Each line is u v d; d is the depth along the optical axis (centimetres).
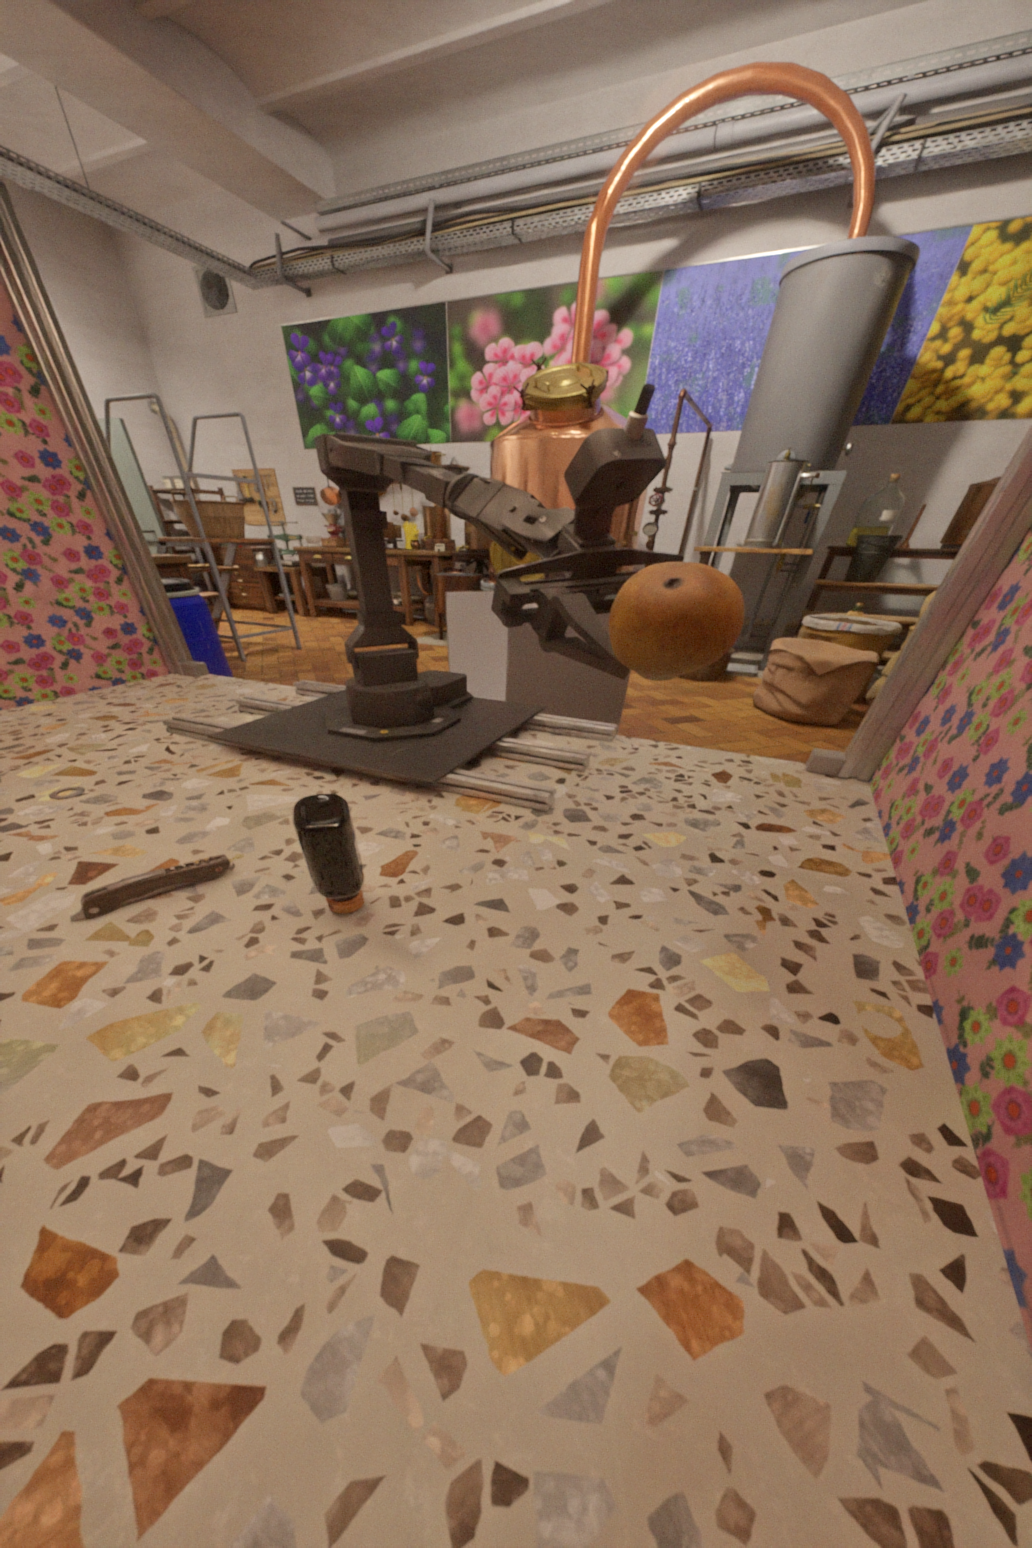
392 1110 30.8
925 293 322.1
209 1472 18.9
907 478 376.1
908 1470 19.2
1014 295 310.0
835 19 277.0
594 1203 26.7
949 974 37.9
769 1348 22.1
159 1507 18.2
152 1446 19.4
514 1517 18.2
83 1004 37.2
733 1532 18.0
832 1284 24.0
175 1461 19.1
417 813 63.3
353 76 313.2
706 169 308.4
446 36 289.0
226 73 318.0
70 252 460.1
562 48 302.8
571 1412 20.4
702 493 428.2
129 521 100.1
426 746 74.9
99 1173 27.5
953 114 271.4
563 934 44.6
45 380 85.4
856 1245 25.3
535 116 338.9
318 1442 19.6
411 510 522.9
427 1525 18.0
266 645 441.0
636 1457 19.4
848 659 255.2
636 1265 24.5
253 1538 17.7
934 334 330.6
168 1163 28.0
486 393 442.9
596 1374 21.3
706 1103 31.6
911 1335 22.5
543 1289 23.6
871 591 359.3
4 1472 18.8
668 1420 20.2
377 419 488.9
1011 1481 19.1
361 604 72.1
